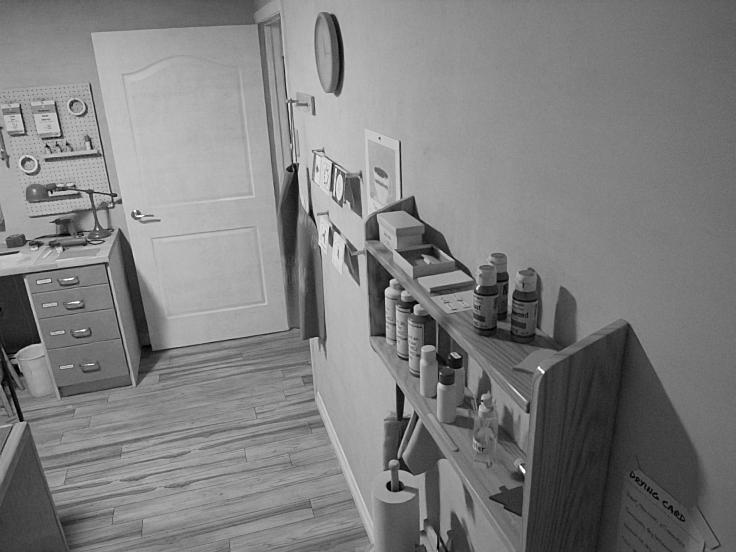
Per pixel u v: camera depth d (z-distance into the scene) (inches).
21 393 136.34
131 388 136.64
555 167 29.86
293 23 92.46
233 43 132.87
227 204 145.11
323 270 98.24
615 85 24.67
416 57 45.57
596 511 29.84
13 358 141.28
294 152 104.37
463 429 40.26
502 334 33.13
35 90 129.45
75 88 131.71
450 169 42.53
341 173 68.77
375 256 48.12
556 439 27.15
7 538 62.86
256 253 151.44
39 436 119.92
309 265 100.72
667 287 23.50
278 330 160.37
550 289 32.00
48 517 77.09
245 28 132.43
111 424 123.14
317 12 75.51
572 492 28.77
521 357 30.59
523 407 27.11
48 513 77.36
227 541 91.65
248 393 132.53
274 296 156.67
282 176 147.56
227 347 154.14
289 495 100.95
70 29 128.26
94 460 111.94
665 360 24.18
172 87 132.80
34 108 129.23
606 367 26.53
